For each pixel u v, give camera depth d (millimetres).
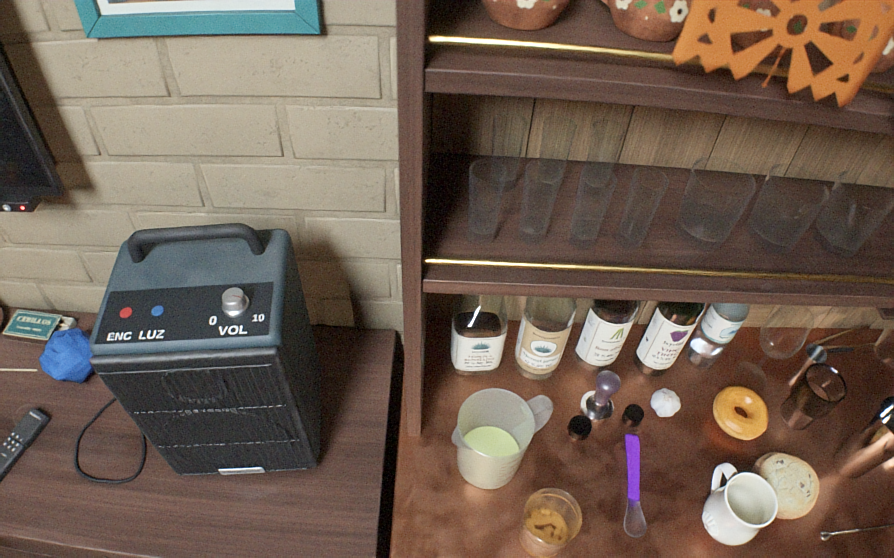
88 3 637
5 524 822
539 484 886
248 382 704
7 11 654
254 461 886
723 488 791
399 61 453
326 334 1131
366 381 1065
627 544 824
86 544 820
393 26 695
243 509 888
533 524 842
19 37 686
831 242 737
